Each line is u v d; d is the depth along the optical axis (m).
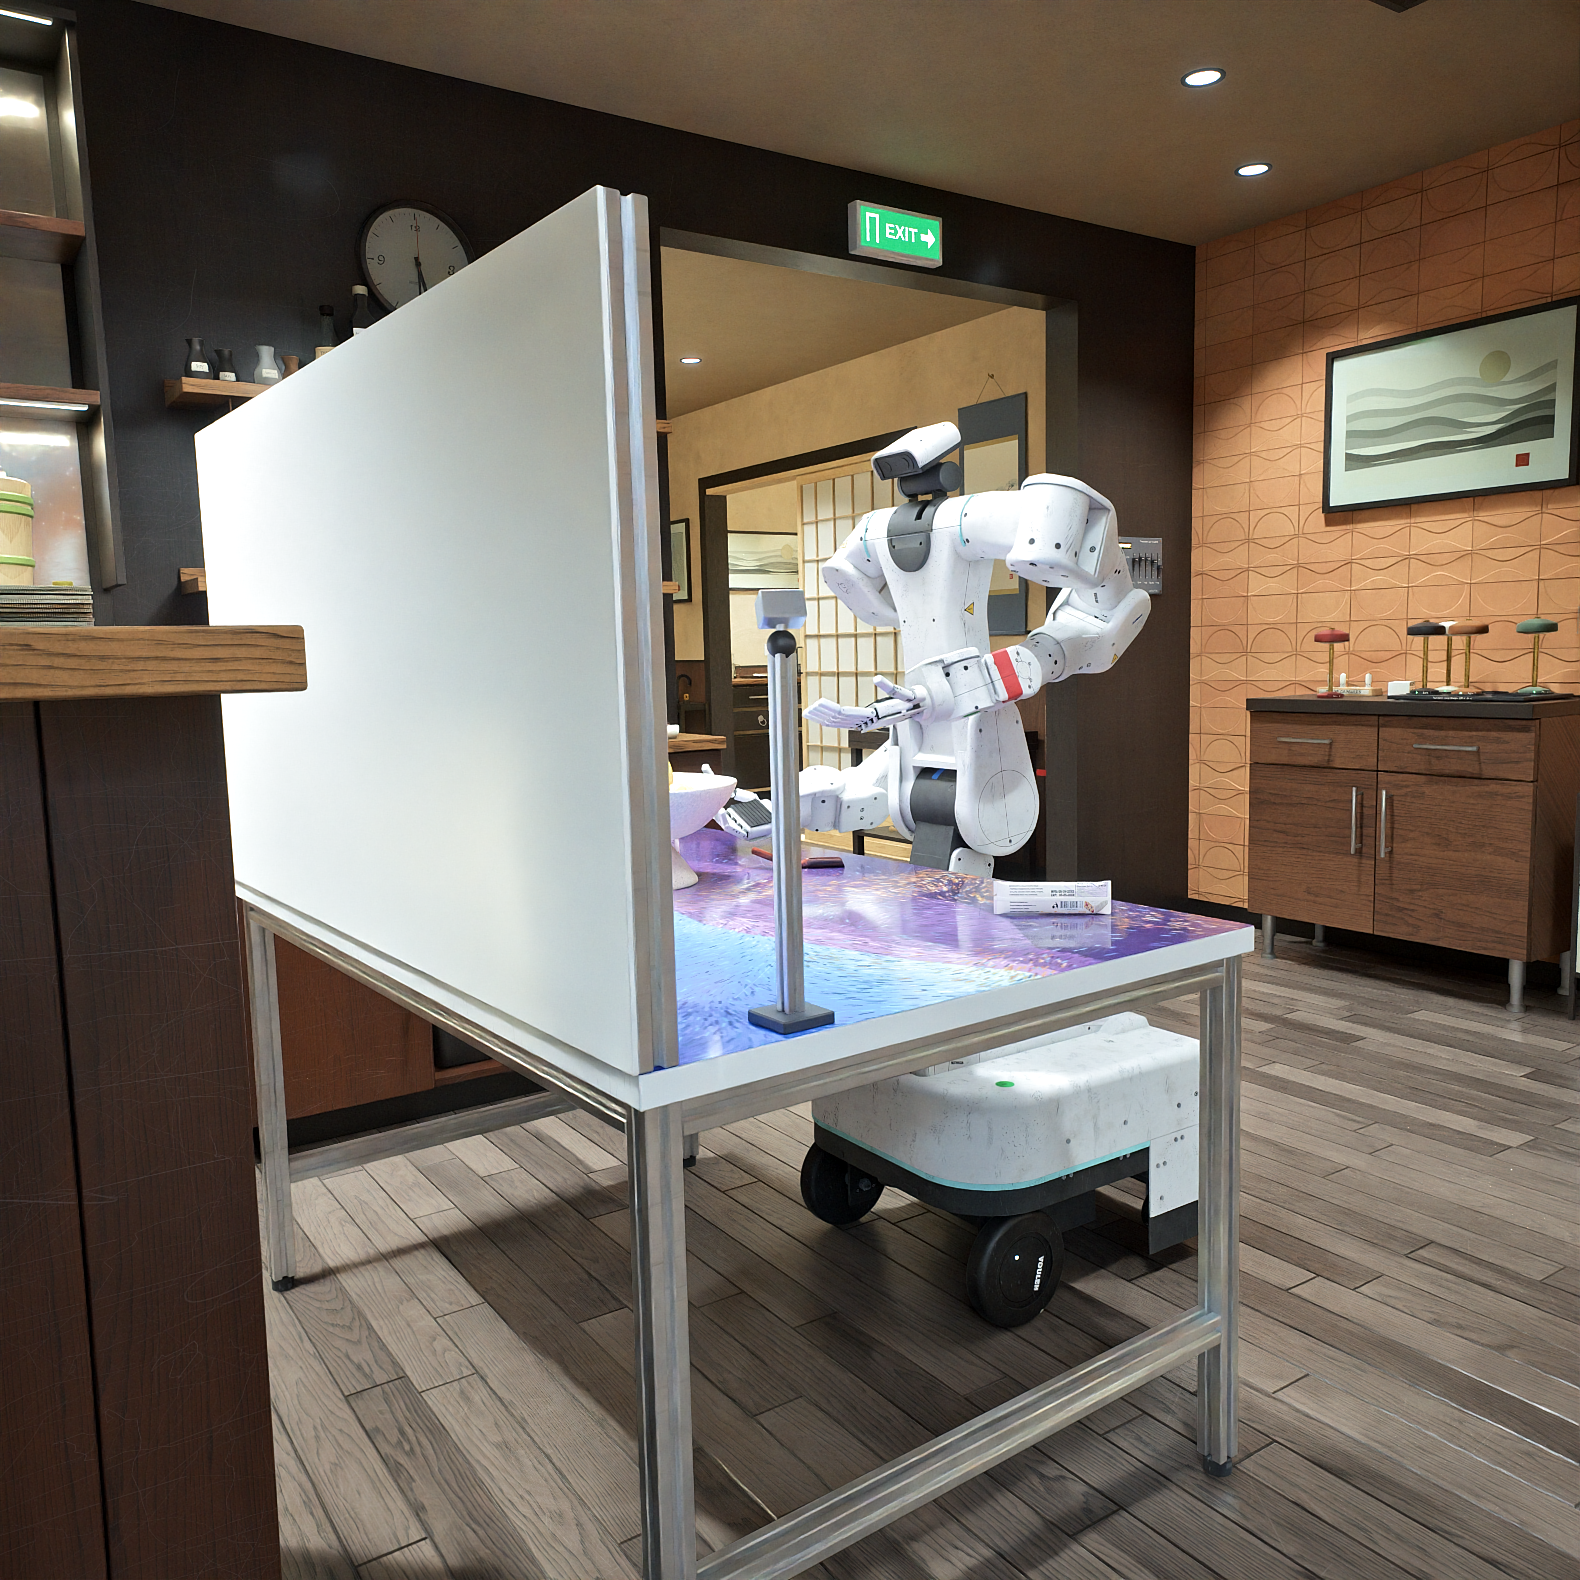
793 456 6.935
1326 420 4.349
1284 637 4.571
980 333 5.693
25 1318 0.940
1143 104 3.477
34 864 0.920
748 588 9.318
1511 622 3.931
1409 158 3.937
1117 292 4.541
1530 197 3.794
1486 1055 3.297
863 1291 2.166
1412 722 3.809
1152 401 4.684
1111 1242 2.320
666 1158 1.136
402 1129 2.352
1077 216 4.370
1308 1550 1.538
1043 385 5.412
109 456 2.639
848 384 6.493
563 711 1.135
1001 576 5.689
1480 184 3.906
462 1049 3.088
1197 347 4.771
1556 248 3.748
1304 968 4.188
